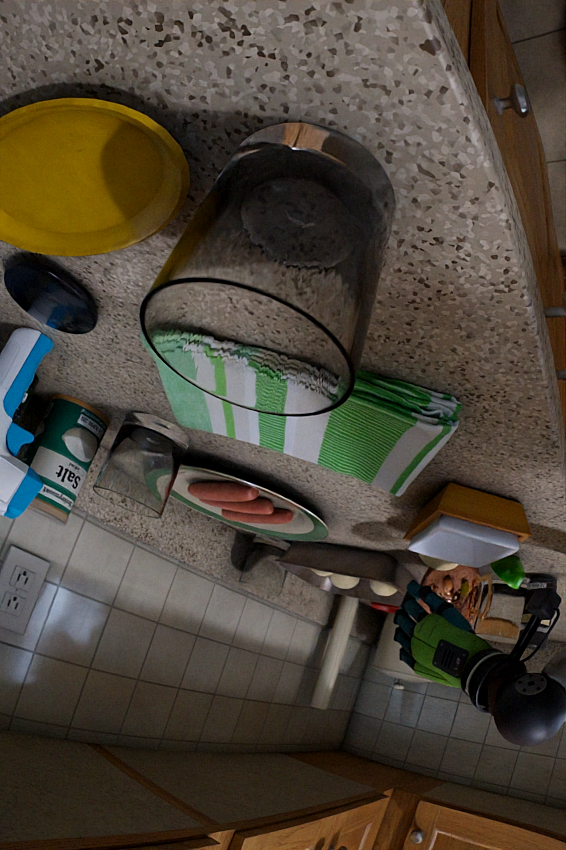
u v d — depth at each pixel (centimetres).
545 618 40.9
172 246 28.4
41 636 64.5
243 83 17.6
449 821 84.4
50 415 57.2
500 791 104.0
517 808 89.8
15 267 32.9
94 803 46.7
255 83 17.4
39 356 44.4
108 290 34.7
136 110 20.0
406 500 53.6
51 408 57.8
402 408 32.9
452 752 117.7
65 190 25.3
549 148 92.4
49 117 20.5
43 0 15.2
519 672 40.4
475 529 42.8
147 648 80.2
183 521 86.1
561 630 100.9
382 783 100.0
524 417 32.3
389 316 28.1
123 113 18.4
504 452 37.5
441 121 16.5
